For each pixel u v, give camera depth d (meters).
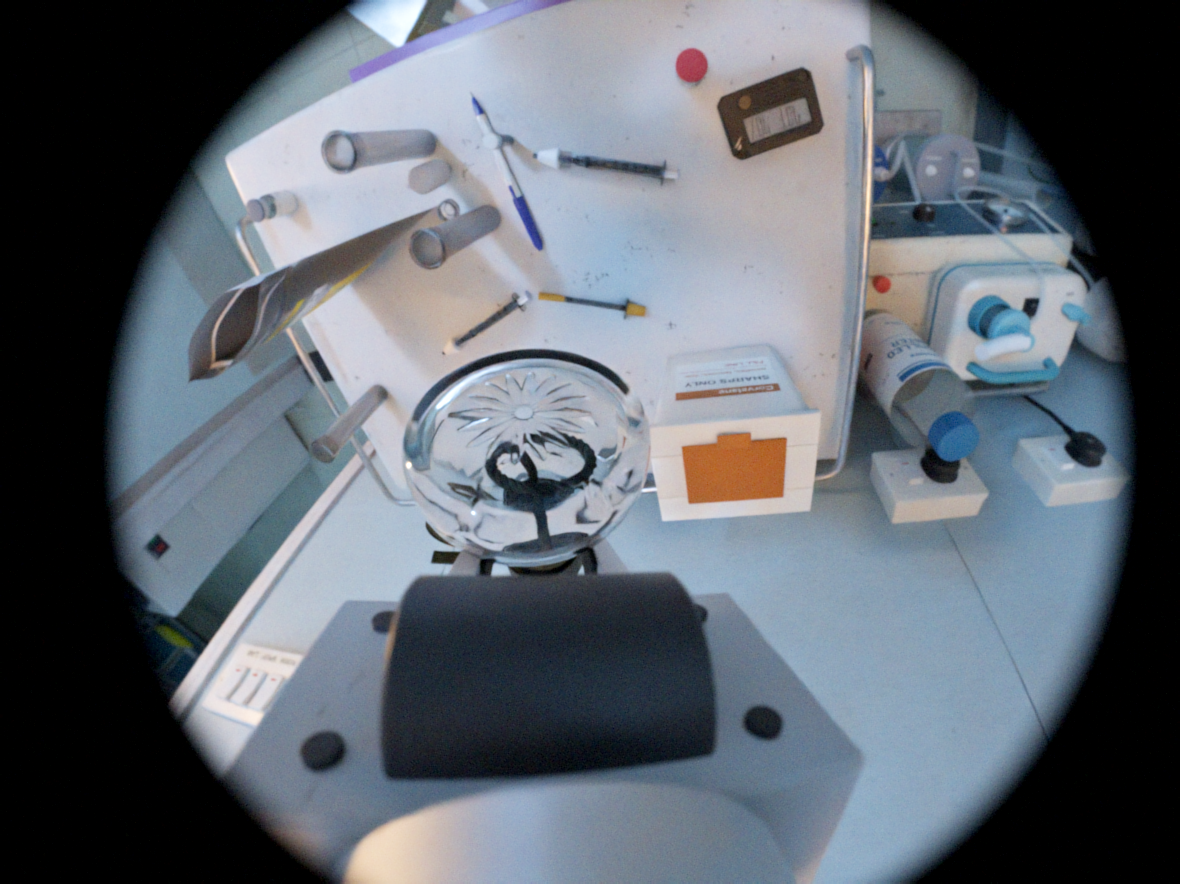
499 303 0.430
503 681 0.052
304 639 0.467
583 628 0.059
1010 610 0.333
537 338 0.451
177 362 1.122
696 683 0.057
